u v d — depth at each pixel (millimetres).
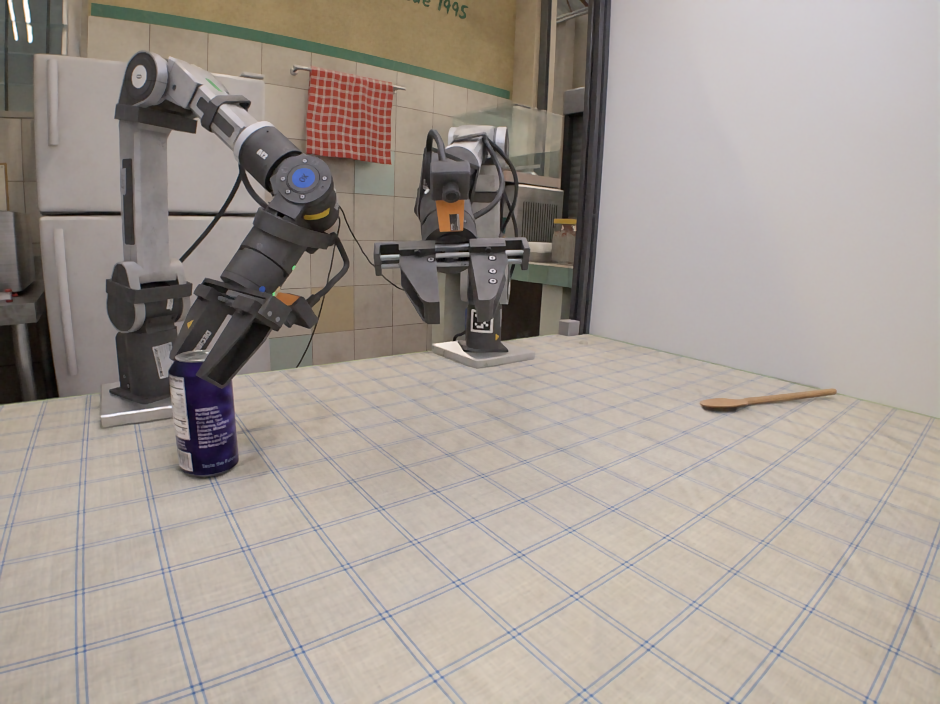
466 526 418
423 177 545
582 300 1242
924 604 301
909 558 356
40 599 287
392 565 363
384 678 262
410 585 342
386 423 640
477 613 317
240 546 372
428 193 535
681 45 986
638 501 465
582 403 744
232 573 340
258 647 276
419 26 2132
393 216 2251
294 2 1789
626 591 339
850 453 570
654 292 1117
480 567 365
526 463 541
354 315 2228
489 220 886
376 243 478
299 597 322
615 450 580
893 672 247
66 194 1038
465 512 440
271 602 315
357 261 2186
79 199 1057
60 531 363
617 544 396
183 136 1170
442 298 2358
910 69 666
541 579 353
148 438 552
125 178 579
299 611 309
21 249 1122
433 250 464
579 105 4808
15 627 259
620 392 803
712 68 941
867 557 363
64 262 1021
